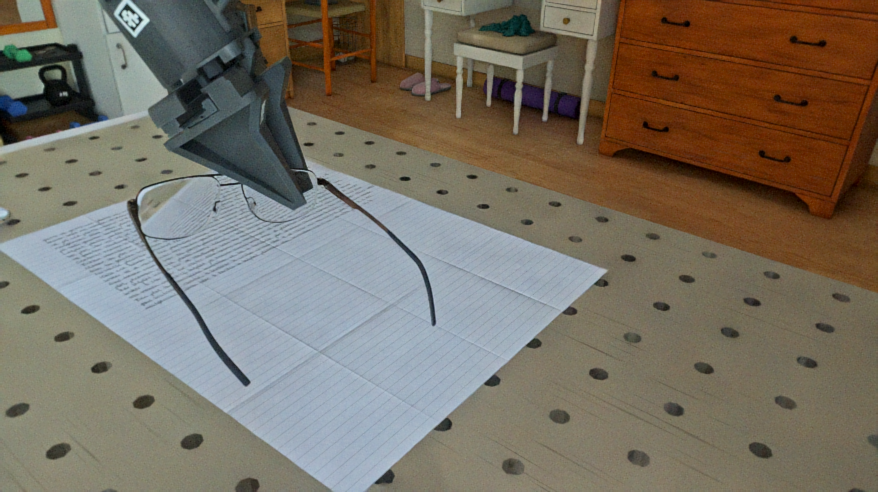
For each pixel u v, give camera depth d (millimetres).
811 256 2338
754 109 2615
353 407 407
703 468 371
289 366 439
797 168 2590
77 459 370
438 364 443
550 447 382
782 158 2613
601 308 503
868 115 2403
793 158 2587
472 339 467
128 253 562
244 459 371
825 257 2333
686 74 2740
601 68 3500
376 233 599
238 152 394
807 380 436
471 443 384
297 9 3763
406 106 3718
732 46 2584
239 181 398
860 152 2565
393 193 672
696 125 2790
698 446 385
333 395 416
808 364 458
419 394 418
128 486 355
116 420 396
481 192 678
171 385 423
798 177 2600
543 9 3090
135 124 835
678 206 2668
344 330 474
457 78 3451
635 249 581
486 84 3836
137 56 3200
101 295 508
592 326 483
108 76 3201
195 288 518
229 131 387
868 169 2845
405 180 712
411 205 649
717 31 2600
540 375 436
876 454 382
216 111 359
